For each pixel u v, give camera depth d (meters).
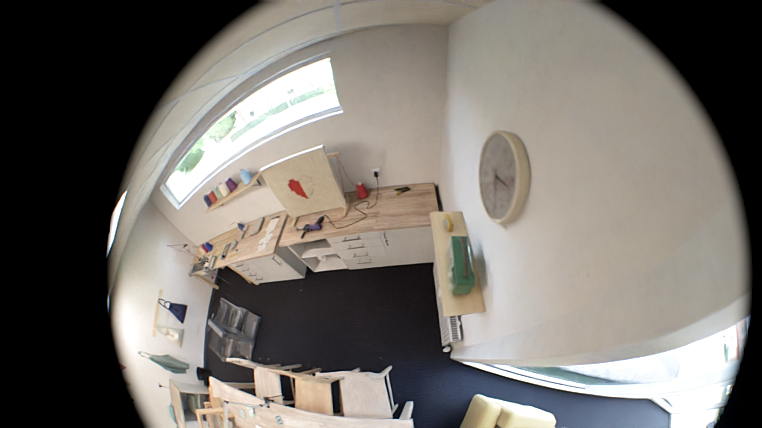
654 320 0.092
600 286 0.205
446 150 1.150
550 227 0.318
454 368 1.731
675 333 0.059
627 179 0.122
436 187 1.759
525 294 0.443
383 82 0.762
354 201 1.578
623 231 0.151
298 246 1.677
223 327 1.265
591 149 0.164
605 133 0.125
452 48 0.495
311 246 1.798
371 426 0.883
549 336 0.317
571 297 0.275
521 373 1.608
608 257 0.185
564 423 1.370
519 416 0.908
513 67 0.230
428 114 1.048
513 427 0.874
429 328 1.903
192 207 0.885
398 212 1.515
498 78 0.310
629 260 0.147
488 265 0.694
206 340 1.486
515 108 0.308
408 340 1.843
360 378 1.271
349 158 1.303
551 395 1.554
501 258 0.573
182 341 0.905
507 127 0.375
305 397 1.145
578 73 0.099
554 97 0.181
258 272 1.689
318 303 1.967
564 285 0.294
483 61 0.328
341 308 1.957
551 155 0.260
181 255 1.066
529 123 0.285
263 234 1.481
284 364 1.617
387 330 1.879
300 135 0.960
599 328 0.186
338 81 0.669
